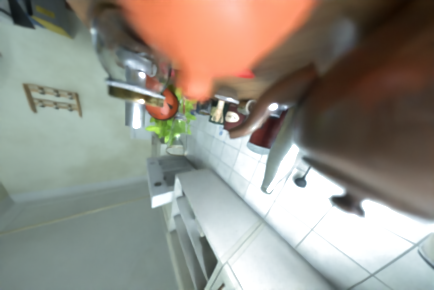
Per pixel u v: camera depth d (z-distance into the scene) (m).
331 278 0.324
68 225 1.500
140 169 2.579
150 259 1.388
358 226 0.283
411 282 0.214
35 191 1.664
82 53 1.431
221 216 0.483
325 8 0.058
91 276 1.130
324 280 0.331
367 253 0.269
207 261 0.477
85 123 1.718
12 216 1.402
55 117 1.508
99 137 1.893
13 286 0.929
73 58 1.404
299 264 0.363
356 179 0.052
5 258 1.066
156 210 2.066
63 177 1.808
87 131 1.769
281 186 0.450
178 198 0.781
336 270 0.315
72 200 1.841
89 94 1.621
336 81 0.051
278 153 0.231
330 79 0.055
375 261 0.257
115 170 2.260
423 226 0.208
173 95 0.325
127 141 2.181
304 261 0.375
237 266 0.323
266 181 0.270
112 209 1.877
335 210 0.321
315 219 0.360
